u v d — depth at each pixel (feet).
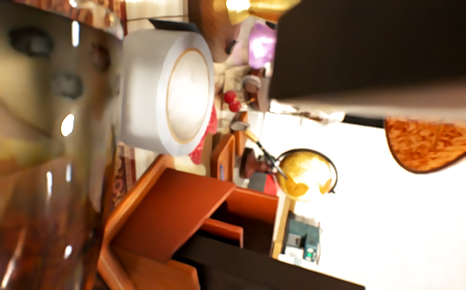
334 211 6.021
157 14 4.785
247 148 2.751
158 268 0.701
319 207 6.108
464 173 4.936
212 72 0.874
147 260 0.692
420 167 0.920
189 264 0.728
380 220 5.745
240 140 1.907
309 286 0.647
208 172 2.310
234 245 0.790
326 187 2.239
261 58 1.791
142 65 0.597
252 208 0.894
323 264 6.577
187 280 0.685
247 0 1.043
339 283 0.651
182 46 0.653
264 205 0.863
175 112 0.901
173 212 0.782
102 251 0.687
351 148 5.445
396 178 5.354
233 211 0.942
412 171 0.896
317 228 5.560
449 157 0.931
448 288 5.754
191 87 0.887
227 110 1.955
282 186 2.342
